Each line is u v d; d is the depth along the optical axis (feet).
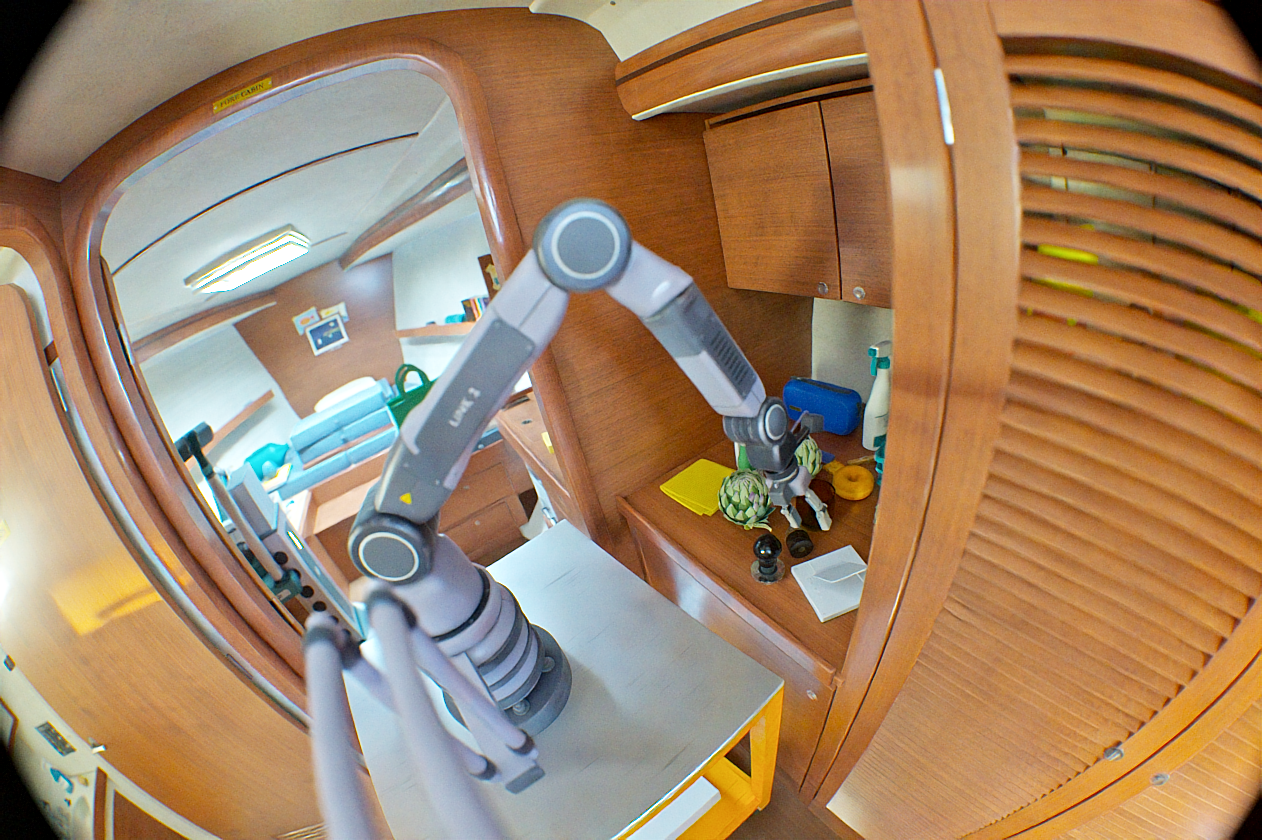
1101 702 0.609
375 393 7.942
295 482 7.078
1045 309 0.603
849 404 3.301
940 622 1.164
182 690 1.428
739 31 1.546
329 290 9.513
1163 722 0.370
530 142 2.172
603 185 2.516
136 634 1.201
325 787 0.285
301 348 9.507
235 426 7.004
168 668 1.363
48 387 0.684
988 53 0.432
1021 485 0.810
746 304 3.507
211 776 1.525
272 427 8.775
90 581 0.959
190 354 6.407
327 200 4.374
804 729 2.347
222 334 7.638
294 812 2.057
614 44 2.134
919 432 1.007
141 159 0.852
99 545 1.026
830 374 4.160
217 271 4.023
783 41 1.447
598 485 3.242
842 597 2.114
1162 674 0.428
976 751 1.108
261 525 3.788
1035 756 0.819
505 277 2.361
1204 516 0.354
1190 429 0.365
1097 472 0.605
